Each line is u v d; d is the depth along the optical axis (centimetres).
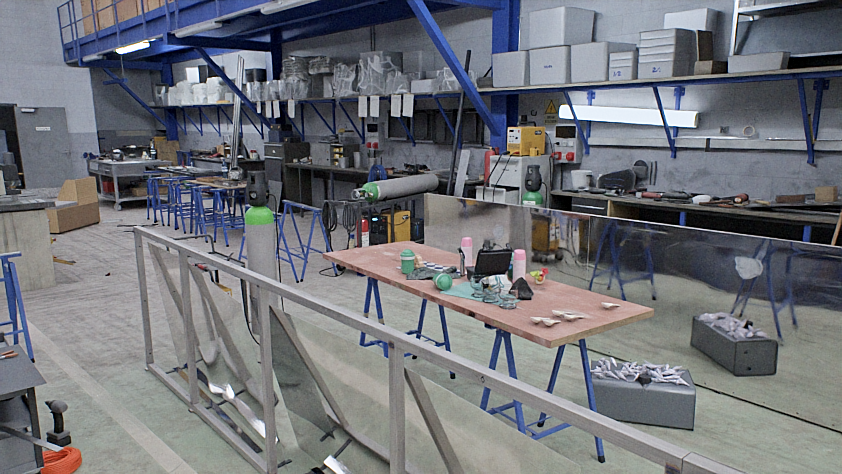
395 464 215.4
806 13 500.2
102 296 624.3
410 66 862.4
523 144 698.9
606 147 679.7
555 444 335.8
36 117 1356.2
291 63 1052.9
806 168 536.9
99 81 1693.8
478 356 458.4
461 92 745.3
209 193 1466.4
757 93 558.0
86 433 354.1
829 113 519.3
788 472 311.2
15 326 477.8
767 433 348.3
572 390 401.1
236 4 874.6
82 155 1433.3
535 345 479.7
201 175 963.2
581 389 402.6
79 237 935.7
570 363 444.6
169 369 441.0
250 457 316.1
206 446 337.4
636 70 585.6
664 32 553.9
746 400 384.0
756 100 559.4
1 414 301.4
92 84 1684.0
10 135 1582.7
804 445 336.3
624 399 355.8
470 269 343.3
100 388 412.1
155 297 618.6
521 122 705.3
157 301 605.0
